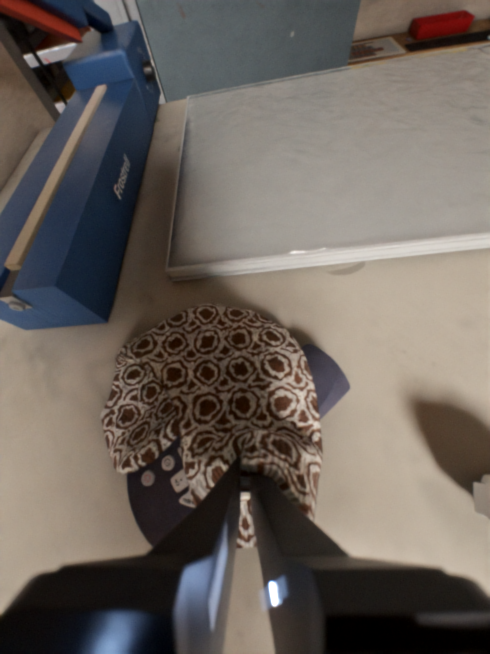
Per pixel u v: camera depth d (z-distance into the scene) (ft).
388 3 4.209
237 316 0.548
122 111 0.833
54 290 0.511
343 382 0.467
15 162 1.201
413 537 0.402
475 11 4.289
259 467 0.297
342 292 0.624
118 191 0.767
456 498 0.416
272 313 0.626
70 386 0.614
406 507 0.420
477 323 0.542
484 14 4.321
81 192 0.634
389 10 4.285
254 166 0.836
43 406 0.600
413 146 0.771
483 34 4.054
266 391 0.442
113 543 0.456
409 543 0.399
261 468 0.296
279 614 0.185
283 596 0.172
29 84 1.316
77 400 0.594
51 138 0.807
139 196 0.927
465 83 0.893
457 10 4.280
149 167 1.007
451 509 0.411
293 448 0.348
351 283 0.632
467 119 0.796
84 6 0.806
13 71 1.217
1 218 0.635
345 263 0.662
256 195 0.768
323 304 0.617
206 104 1.092
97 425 0.560
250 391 0.447
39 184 0.684
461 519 0.403
